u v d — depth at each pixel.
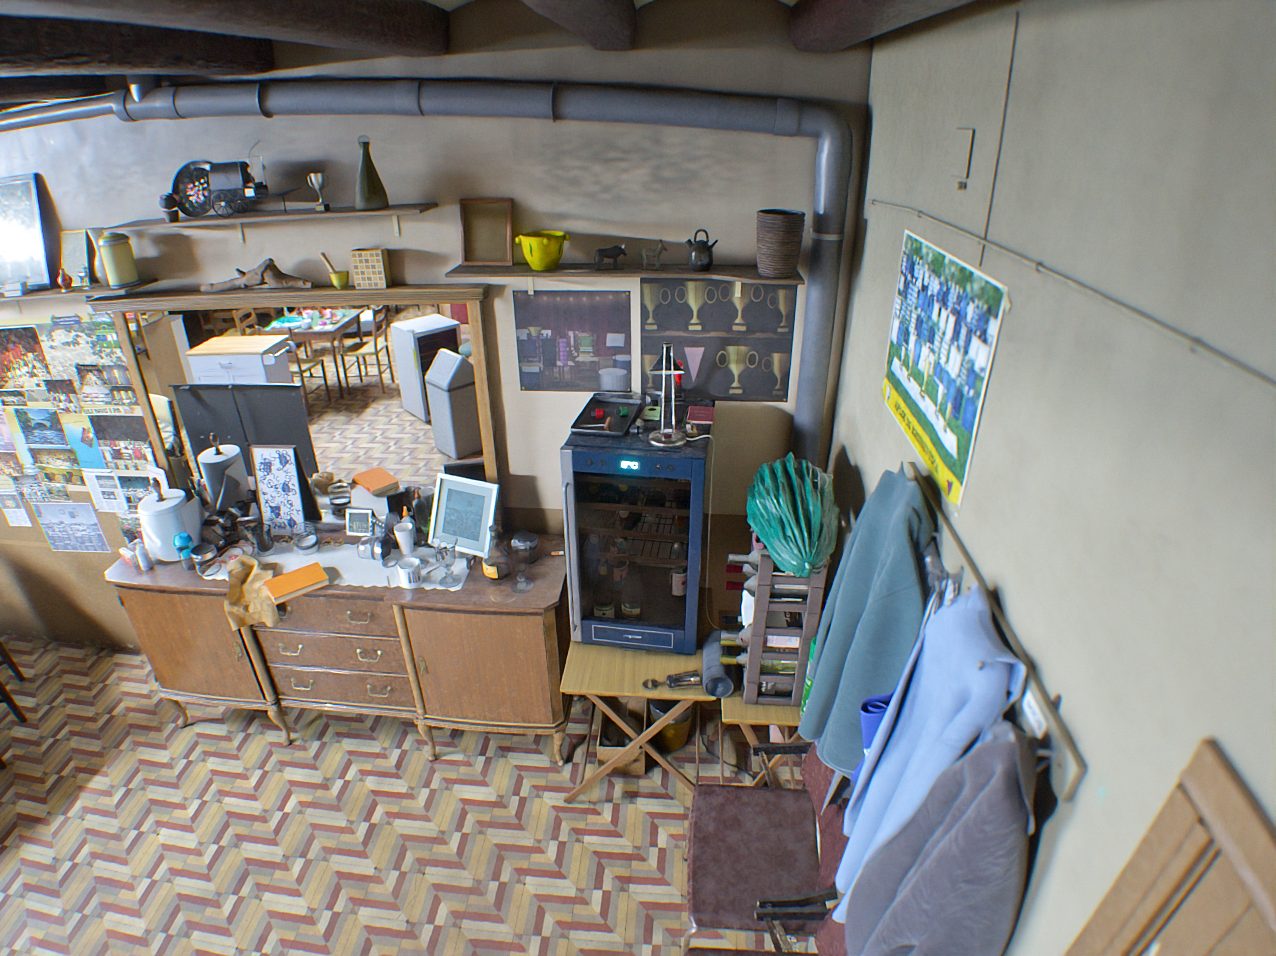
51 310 2.733
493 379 2.753
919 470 1.690
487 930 2.399
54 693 3.352
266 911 2.418
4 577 3.514
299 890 2.504
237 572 2.696
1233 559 0.654
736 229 2.417
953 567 1.404
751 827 2.276
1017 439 1.172
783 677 2.362
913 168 1.739
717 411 2.748
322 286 2.591
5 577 3.513
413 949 2.325
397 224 2.485
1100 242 0.909
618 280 2.534
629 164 2.340
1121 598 0.854
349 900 2.480
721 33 2.124
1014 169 1.169
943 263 1.531
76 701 3.314
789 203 2.361
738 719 2.371
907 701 1.343
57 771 2.914
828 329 2.438
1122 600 0.851
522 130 2.310
